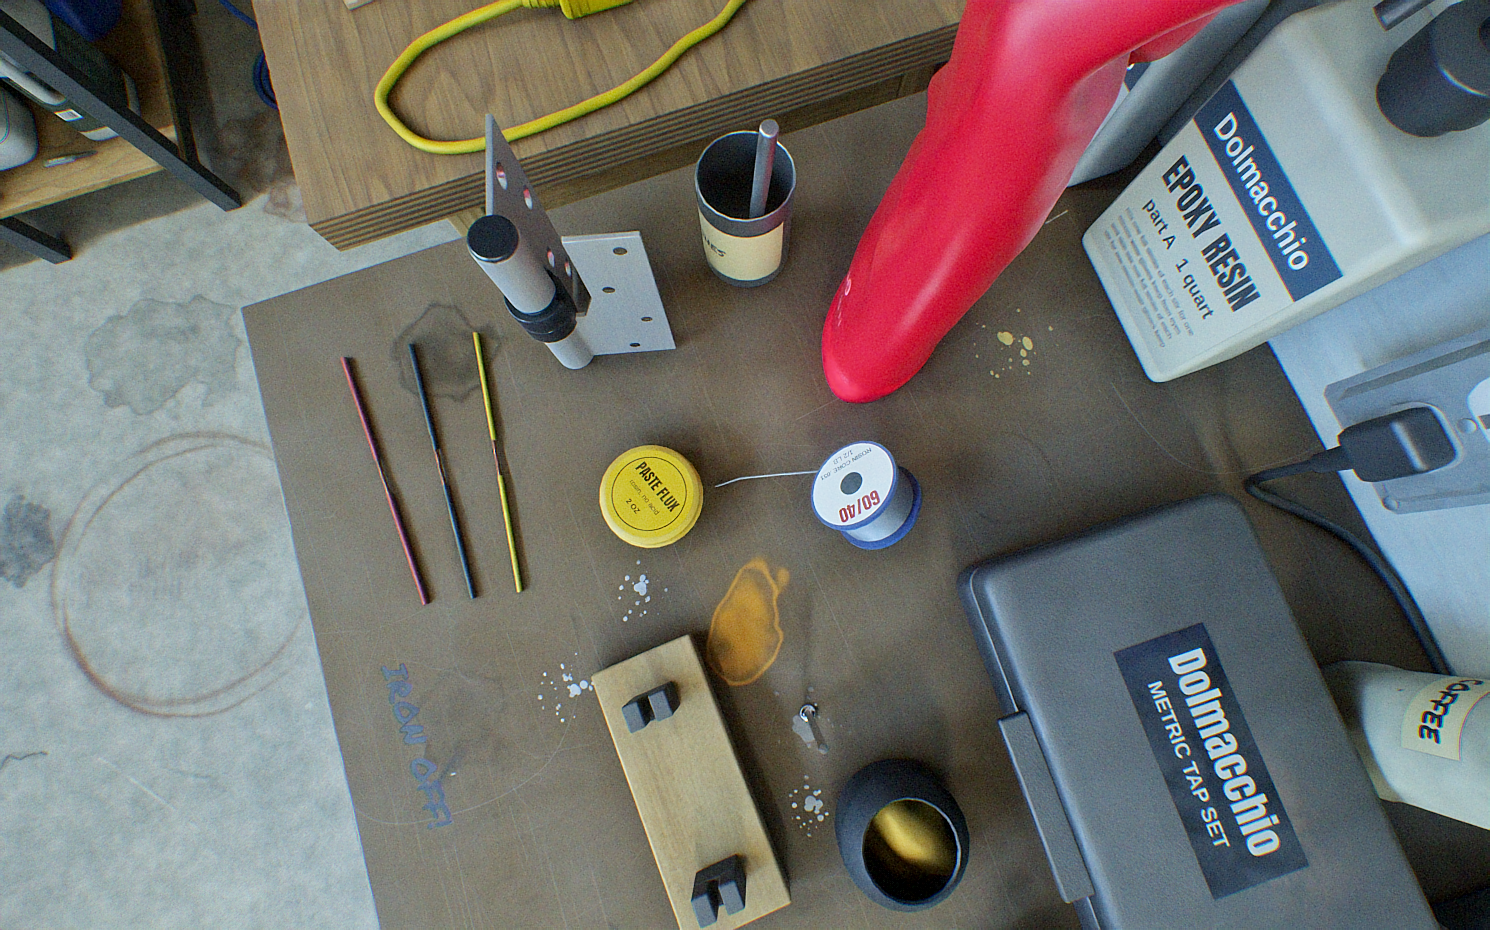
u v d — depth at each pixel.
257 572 1.314
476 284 0.407
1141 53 0.235
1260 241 0.289
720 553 0.375
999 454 0.386
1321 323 0.364
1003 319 0.402
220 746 1.252
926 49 0.515
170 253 1.447
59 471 1.355
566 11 0.490
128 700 1.269
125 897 1.203
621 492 0.359
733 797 0.333
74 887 1.207
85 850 1.218
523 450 0.387
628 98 0.487
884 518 0.332
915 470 0.384
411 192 0.473
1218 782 0.302
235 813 1.230
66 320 1.418
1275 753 0.305
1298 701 0.309
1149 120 0.365
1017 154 0.178
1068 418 0.390
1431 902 0.340
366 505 0.381
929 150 0.216
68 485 1.349
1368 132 0.240
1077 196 0.417
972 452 0.386
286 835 1.222
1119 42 0.141
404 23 0.500
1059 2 0.142
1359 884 0.294
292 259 1.444
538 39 0.497
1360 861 0.296
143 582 1.311
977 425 0.389
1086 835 0.299
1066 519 0.378
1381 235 0.242
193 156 1.363
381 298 0.406
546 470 0.385
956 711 0.359
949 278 0.246
